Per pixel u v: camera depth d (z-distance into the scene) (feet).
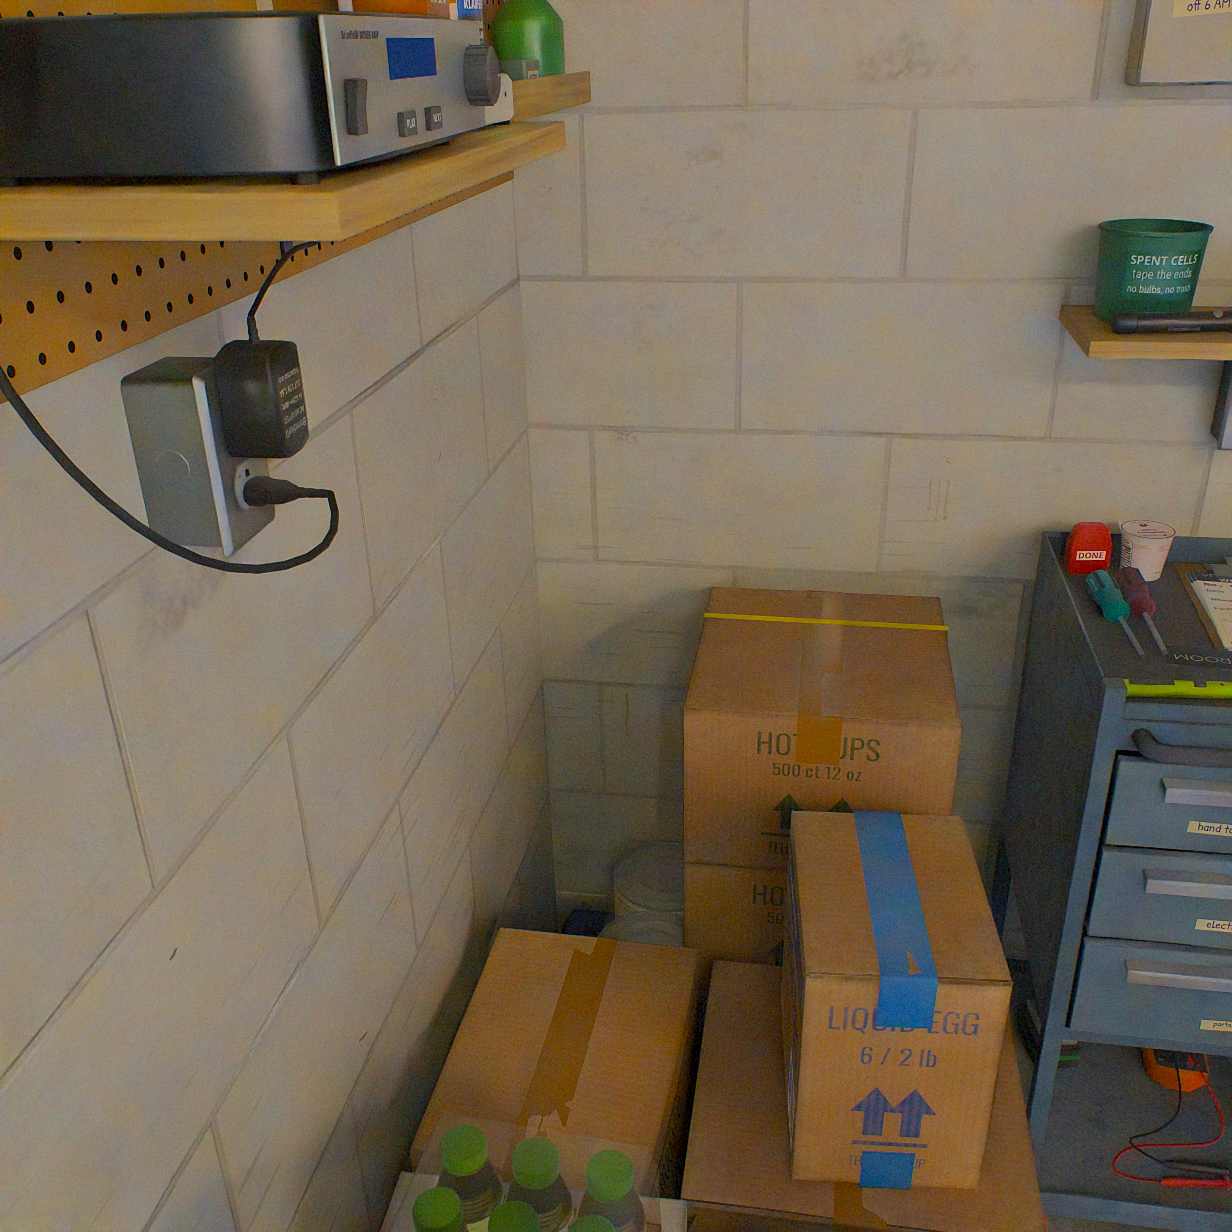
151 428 2.313
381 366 3.632
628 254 5.083
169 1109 2.611
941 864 3.788
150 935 2.497
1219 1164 5.169
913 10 4.518
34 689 2.081
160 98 1.490
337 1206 3.630
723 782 4.426
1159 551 4.903
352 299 3.384
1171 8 4.164
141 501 2.380
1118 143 4.599
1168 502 5.166
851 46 4.604
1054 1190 5.071
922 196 4.795
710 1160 3.816
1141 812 4.105
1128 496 5.183
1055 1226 5.453
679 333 5.194
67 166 1.545
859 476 5.340
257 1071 3.034
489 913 5.249
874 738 4.241
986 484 5.262
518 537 5.415
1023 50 4.516
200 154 1.515
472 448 4.627
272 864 3.059
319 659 3.285
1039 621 5.165
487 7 4.289
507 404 5.107
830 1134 3.621
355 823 3.614
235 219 1.507
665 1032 4.267
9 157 1.558
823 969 3.370
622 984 4.461
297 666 3.146
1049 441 5.136
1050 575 4.977
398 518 3.849
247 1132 2.996
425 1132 3.878
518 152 2.307
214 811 2.742
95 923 2.299
